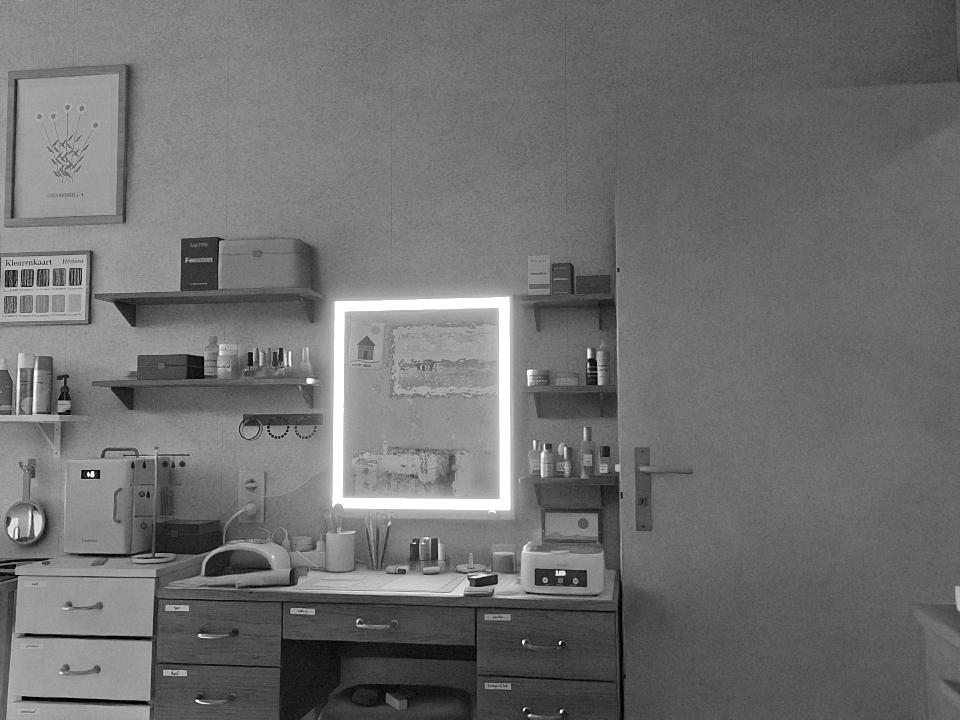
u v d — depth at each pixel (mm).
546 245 2583
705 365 2295
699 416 2286
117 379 2778
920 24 2456
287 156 2739
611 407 2517
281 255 2572
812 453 2252
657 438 2292
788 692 2215
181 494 2714
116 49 2863
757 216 2311
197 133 2795
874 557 2220
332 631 2137
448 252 2631
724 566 2252
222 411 2712
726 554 2254
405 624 2109
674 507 2275
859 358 2259
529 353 2568
